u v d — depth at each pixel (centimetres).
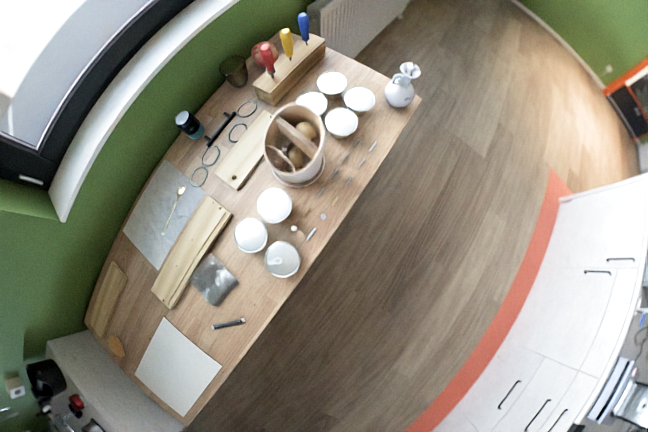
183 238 61.2
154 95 51.7
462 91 151.5
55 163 40.0
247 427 111.8
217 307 59.8
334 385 119.1
